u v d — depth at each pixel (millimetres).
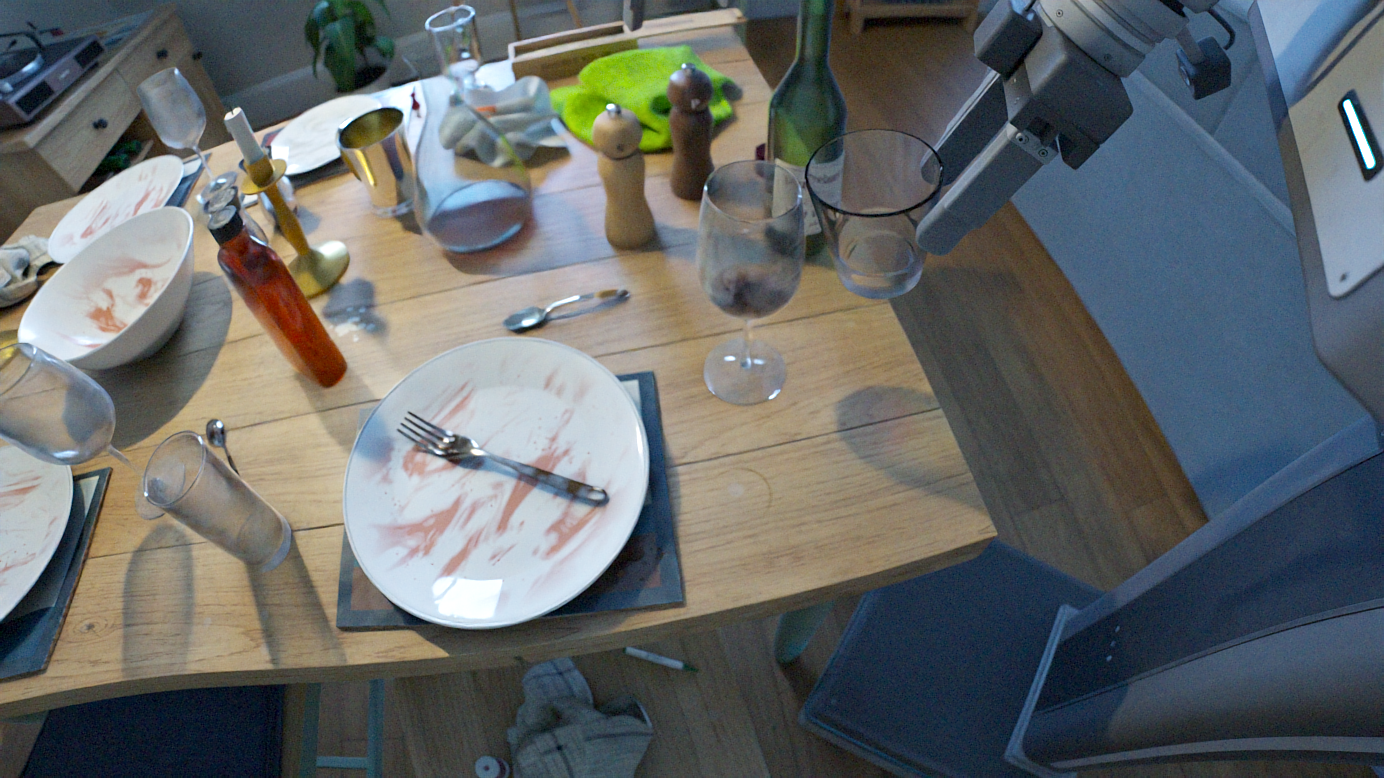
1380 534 347
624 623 471
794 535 508
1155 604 620
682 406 585
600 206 753
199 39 2055
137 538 506
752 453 554
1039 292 1651
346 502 504
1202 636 491
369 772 846
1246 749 431
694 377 603
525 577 479
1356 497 378
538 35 2520
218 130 2026
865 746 898
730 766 649
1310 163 196
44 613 454
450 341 641
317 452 567
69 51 1288
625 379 599
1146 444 1353
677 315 648
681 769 649
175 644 445
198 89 1876
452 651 457
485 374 593
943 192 1905
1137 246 1274
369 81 2175
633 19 579
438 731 672
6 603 444
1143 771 931
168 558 495
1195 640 500
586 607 474
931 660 898
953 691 865
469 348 598
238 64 2204
